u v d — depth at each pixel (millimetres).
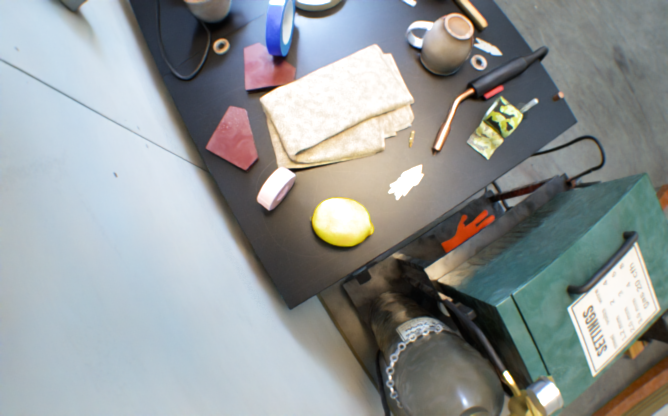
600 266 519
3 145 186
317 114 601
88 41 429
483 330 665
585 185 807
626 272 517
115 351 213
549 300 516
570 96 1520
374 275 1325
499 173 627
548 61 1531
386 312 1042
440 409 496
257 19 647
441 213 623
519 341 512
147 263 331
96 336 202
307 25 646
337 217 551
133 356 229
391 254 1331
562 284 517
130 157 420
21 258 165
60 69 313
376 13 647
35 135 230
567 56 1534
